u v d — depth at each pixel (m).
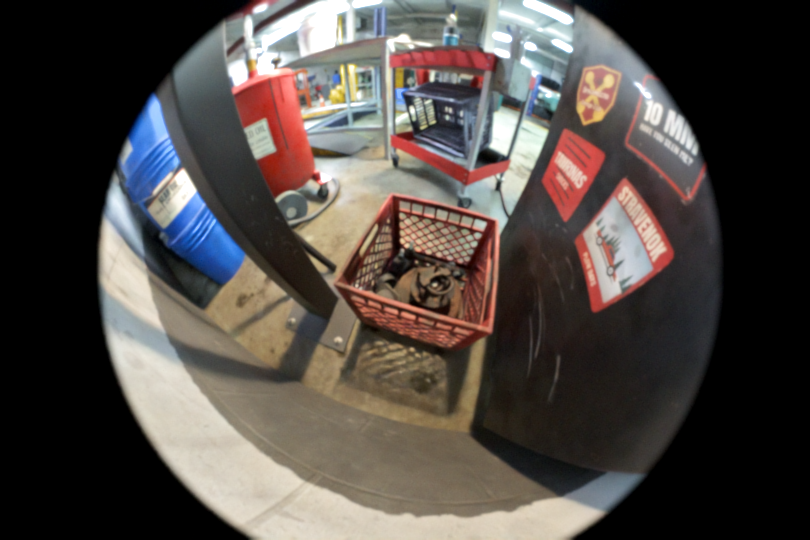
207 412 0.074
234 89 0.226
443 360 0.535
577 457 0.066
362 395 0.466
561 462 0.123
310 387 0.461
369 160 1.229
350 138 1.425
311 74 5.256
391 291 0.543
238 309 0.575
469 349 0.553
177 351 0.114
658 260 0.059
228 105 0.090
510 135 2.048
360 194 0.975
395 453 0.210
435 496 0.098
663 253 0.053
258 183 0.210
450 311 0.555
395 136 0.918
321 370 0.497
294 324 0.562
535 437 0.148
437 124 1.001
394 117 0.837
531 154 1.647
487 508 0.065
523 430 0.181
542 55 3.259
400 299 0.522
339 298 0.623
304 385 0.462
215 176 0.129
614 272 0.121
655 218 0.060
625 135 0.072
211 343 0.279
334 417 0.302
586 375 0.123
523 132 2.411
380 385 0.487
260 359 0.478
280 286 0.400
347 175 1.103
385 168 1.151
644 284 0.076
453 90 0.606
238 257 0.672
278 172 0.626
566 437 0.100
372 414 0.428
